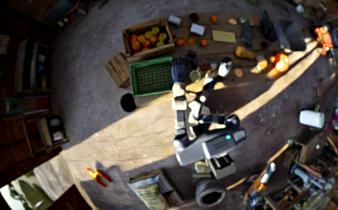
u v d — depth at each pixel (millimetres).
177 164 1847
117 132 1822
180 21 866
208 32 905
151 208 1563
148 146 1829
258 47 896
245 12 1545
